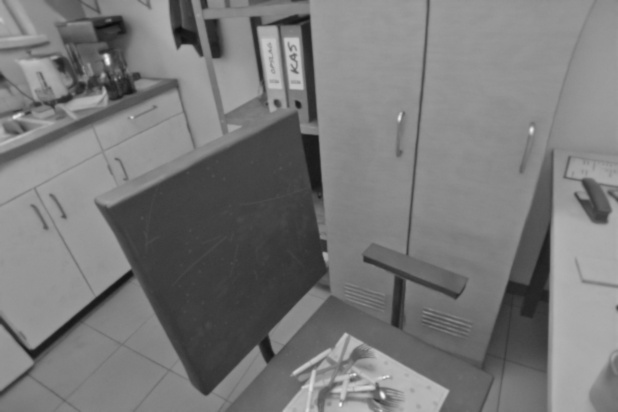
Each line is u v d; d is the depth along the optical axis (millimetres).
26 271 1500
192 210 643
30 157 1428
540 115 829
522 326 1560
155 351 1647
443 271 884
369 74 966
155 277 613
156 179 582
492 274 1117
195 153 655
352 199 1214
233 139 686
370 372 891
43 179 1489
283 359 944
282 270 868
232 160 685
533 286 1497
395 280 955
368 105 1013
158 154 1973
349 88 1012
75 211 1638
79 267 1710
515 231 1009
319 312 1054
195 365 721
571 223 932
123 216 550
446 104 916
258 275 805
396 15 860
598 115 1190
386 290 1371
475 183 990
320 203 1607
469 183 998
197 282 684
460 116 915
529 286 1522
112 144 1731
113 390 1507
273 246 823
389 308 1416
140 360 1616
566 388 598
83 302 1762
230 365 798
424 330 1390
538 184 1398
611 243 859
